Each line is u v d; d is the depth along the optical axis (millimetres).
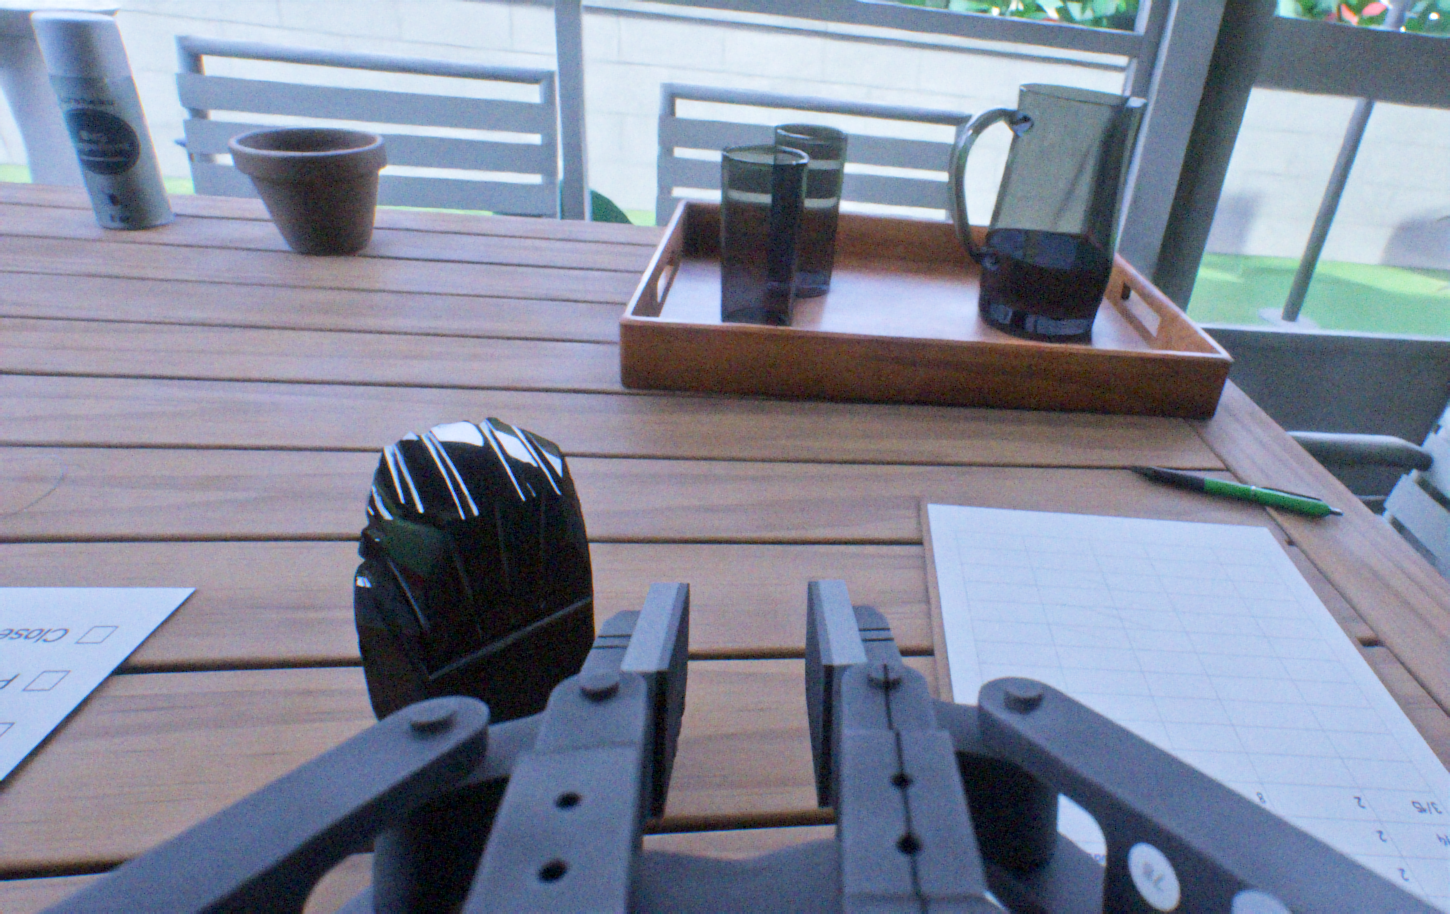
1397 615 435
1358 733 353
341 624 349
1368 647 410
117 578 359
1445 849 308
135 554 373
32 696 303
